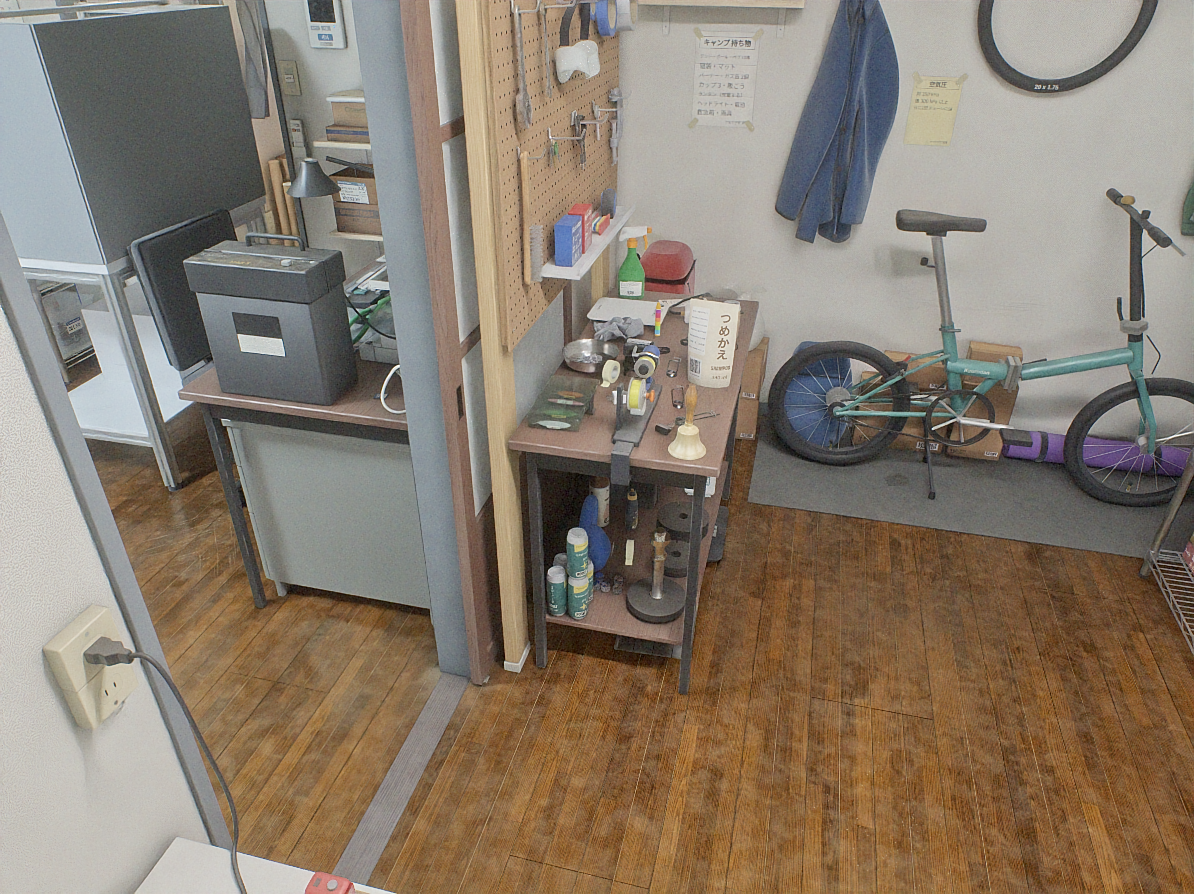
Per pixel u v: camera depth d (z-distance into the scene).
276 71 3.209
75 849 0.936
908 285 3.035
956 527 2.776
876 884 1.722
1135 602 2.467
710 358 2.031
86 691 0.893
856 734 2.049
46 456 0.831
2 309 0.765
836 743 2.026
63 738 0.899
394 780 1.930
